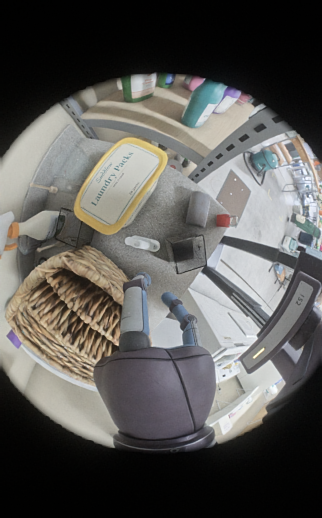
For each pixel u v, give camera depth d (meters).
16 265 0.161
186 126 0.118
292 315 0.113
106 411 0.215
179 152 0.175
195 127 0.114
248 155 0.794
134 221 0.269
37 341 0.102
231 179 0.962
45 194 0.179
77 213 0.143
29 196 0.119
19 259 0.164
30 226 0.117
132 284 0.089
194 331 0.097
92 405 0.213
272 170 0.846
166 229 0.285
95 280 0.184
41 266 0.122
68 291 0.175
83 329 0.214
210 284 1.438
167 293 0.159
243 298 0.533
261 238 1.294
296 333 0.087
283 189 0.961
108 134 0.221
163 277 0.331
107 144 0.173
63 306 0.192
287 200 1.066
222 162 0.137
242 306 0.521
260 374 0.562
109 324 0.226
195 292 1.331
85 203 0.141
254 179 0.954
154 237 0.289
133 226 0.273
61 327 0.153
